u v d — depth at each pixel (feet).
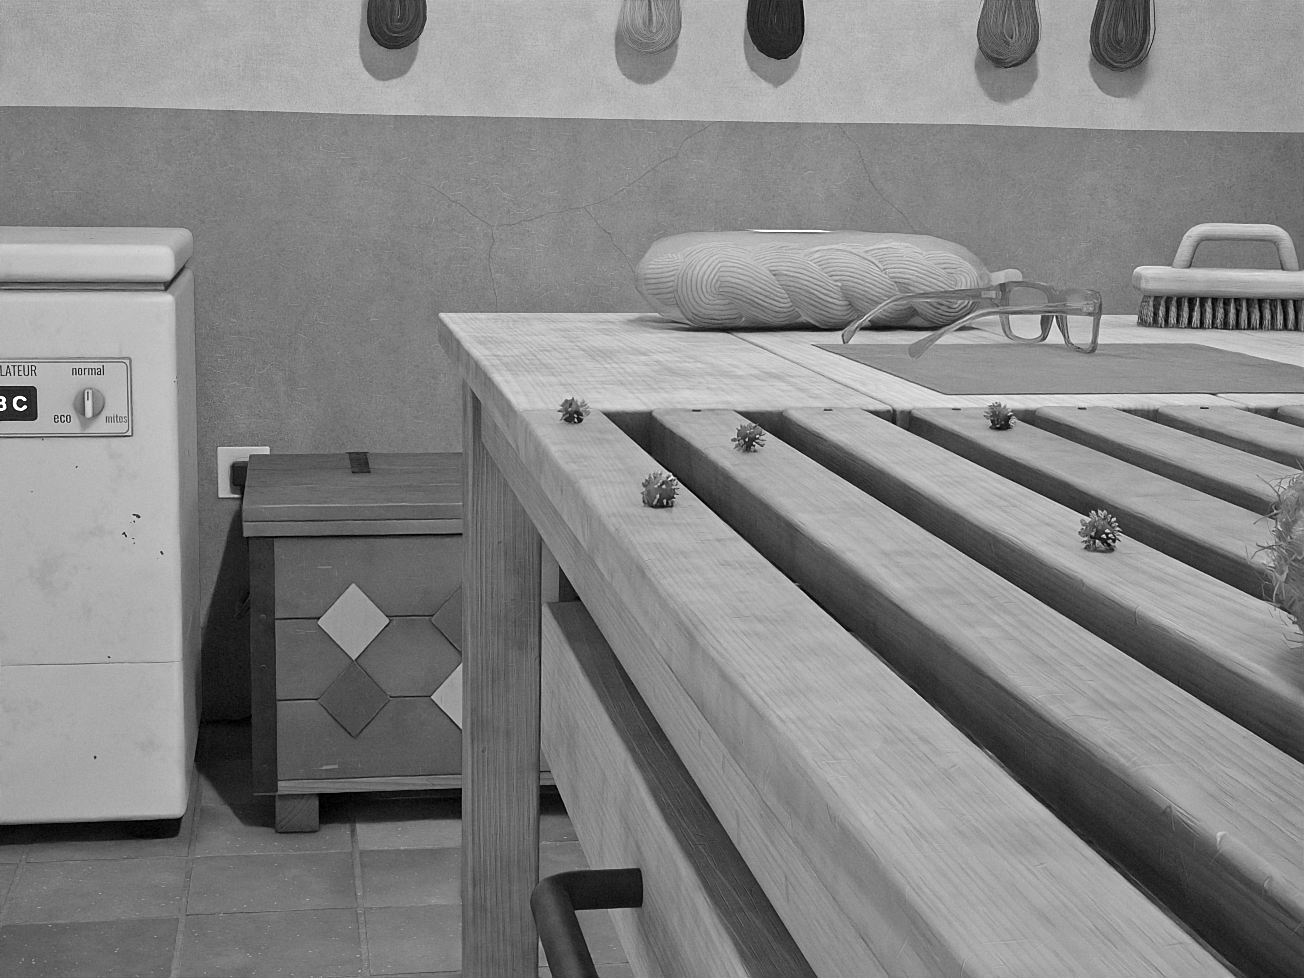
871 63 11.263
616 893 2.551
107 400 8.867
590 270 11.186
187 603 9.615
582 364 4.332
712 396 3.820
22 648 8.992
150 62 10.620
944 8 11.283
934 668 2.025
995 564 2.553
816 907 1.937
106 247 8.782
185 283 9.813
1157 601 2.140
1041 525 2.564
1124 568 2.307
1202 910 1.427
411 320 11.064
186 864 9.043
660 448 3.532
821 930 1.919
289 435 11.051
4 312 8.748
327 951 8.093
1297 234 11.850
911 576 2.245
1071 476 2.962
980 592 2.170
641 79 11.062
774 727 1.676
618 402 3.708
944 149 11.412
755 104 11.188
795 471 2.956
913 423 3.688
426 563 9.320
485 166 10.999
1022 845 1.381
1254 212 11.782
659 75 11.074
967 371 4.300
